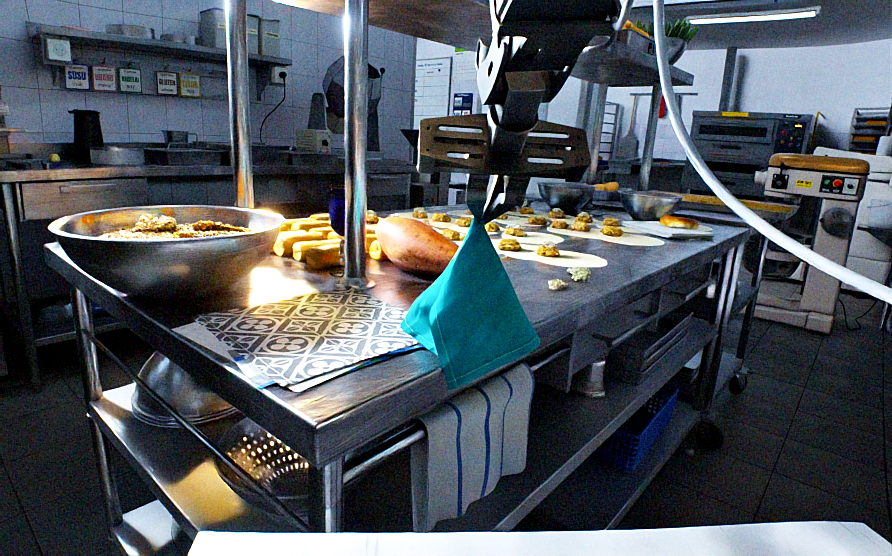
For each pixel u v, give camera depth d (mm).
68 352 2380
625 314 1037
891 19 5174
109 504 1102
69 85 2356
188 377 980
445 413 599
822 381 2464
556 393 1172
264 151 2513
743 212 174
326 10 932
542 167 437
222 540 327
